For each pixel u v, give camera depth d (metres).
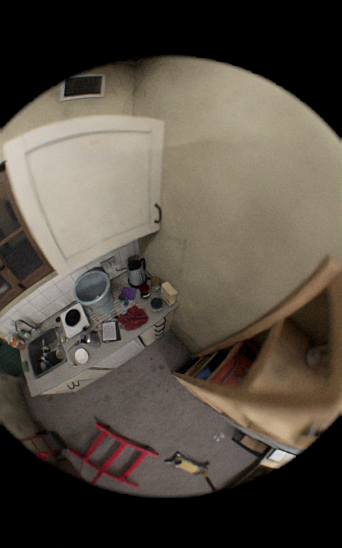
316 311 0.238
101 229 0.514
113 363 1.094
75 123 0.137
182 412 1.014
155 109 0.256
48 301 0.766
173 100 0.186
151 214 0.641
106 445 0.543
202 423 0.887
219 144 0.251
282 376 0.209
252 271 0.427
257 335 0.527
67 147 0.192
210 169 0.338
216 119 0.185
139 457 0.448
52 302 0.802
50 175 0.221
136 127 0.265
